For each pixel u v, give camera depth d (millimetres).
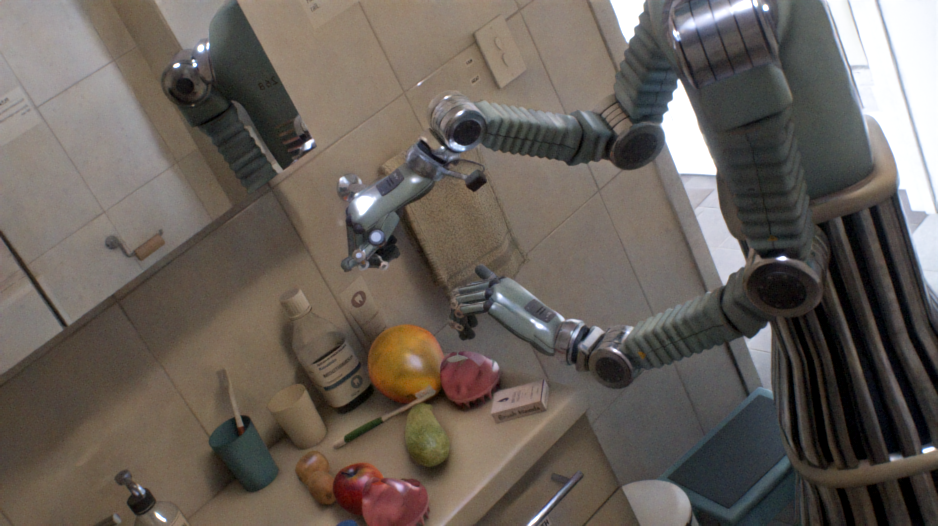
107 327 1623
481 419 1616
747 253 1419
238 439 1661
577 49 2141
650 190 2302
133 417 1660
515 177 2075
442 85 1953
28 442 1567
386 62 1877
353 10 1828
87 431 1619
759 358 2876
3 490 1551
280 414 1712
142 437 1672
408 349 1679
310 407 1733
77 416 1608
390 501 1452
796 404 1498
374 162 1882
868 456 1477
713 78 1139
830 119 1269
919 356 1448
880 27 2842
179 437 1709
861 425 1461
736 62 1124
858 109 1286
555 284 2162
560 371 2192
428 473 1558
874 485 1529
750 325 1361
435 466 1565
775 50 1126
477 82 1998
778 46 1141
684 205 2351
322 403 1852
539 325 1539
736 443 2323
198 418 1727
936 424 1441
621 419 2313
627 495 2191
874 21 2843
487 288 1583
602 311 2248
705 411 2478
